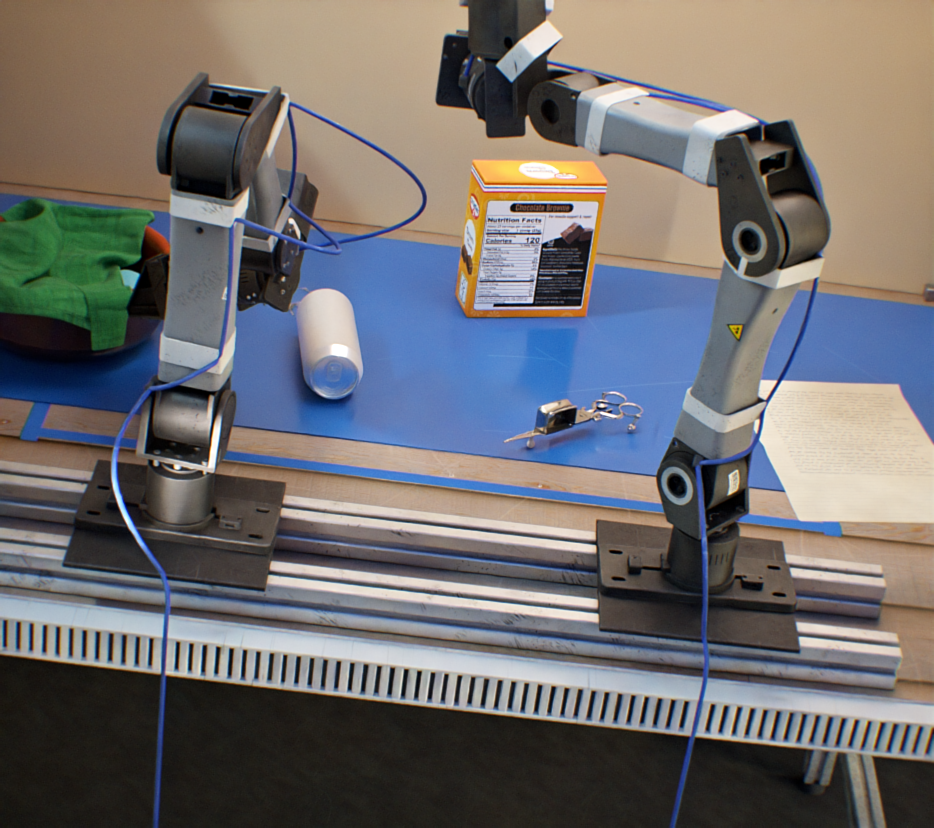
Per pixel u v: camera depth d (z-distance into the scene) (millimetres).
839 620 2188
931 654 2154
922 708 2077
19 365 2435
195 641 2039
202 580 2039
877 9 2696
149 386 2049
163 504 2077
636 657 2082
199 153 1925
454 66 2190
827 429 2525
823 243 1948
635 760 3263
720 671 2089
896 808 3230
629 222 2849
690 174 1954
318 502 2190
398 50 2746
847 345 2721
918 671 2125
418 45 2742
